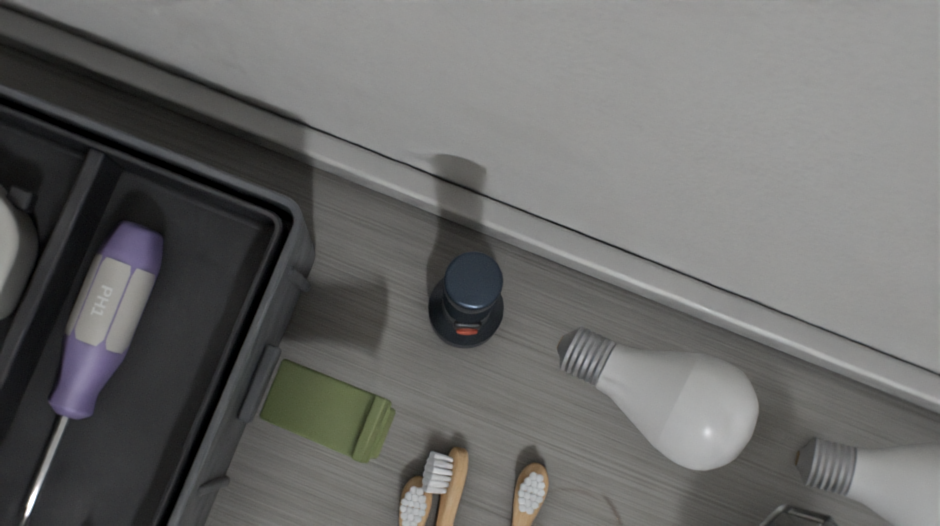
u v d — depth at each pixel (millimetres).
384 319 612
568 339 592
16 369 515
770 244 469
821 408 614
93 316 515
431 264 616
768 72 299
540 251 602
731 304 589
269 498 599
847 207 383
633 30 306
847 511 608
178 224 549
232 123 592
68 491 533
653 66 326
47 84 621
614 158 434
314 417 539
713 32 287
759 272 526
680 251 547
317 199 618
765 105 322
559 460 606
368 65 441
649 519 604
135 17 512
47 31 594
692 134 371
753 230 458
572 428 609
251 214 534
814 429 613
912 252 404
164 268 547
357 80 469
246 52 496
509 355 612
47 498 533
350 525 599
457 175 575
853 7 247
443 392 609
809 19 260
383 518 600
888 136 309
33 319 511
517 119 434
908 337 538
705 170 404
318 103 538
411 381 609
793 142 342
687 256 552
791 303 564
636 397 572
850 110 302
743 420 559
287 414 543
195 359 542
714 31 287
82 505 533
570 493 605
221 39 490
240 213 547
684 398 558
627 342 615
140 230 524
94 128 513
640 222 521
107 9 518
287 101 560
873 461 580
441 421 607
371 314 612
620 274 589
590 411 610
